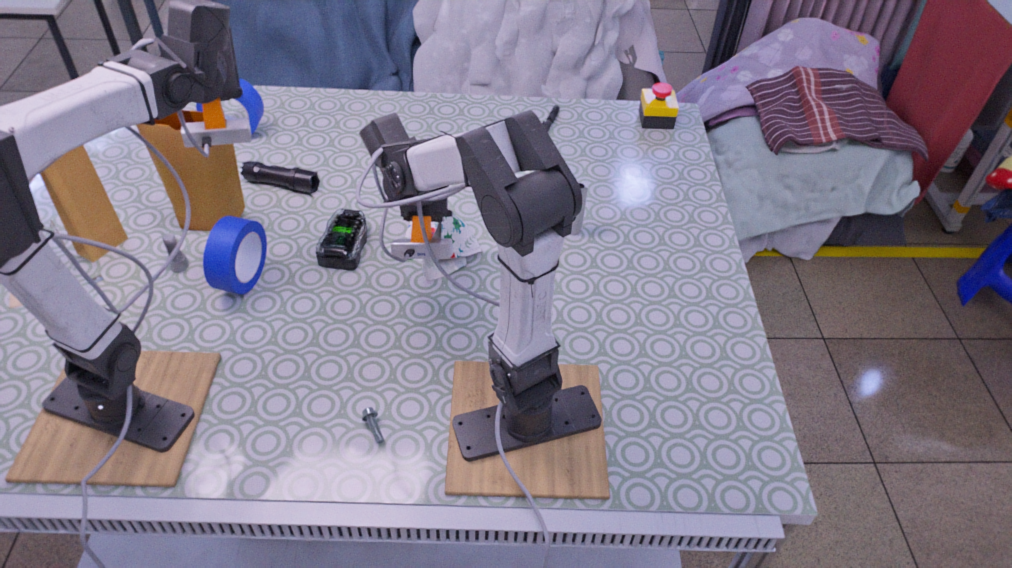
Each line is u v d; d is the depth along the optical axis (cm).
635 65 214.9
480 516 96.4
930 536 192.7
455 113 158.9
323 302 120.4
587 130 156.6
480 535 96.7
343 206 136.8
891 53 301.8
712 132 263.8
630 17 209.6
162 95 87.9
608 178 145.6
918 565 187.2
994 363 233.5
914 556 188.8
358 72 209.0
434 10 198.9
